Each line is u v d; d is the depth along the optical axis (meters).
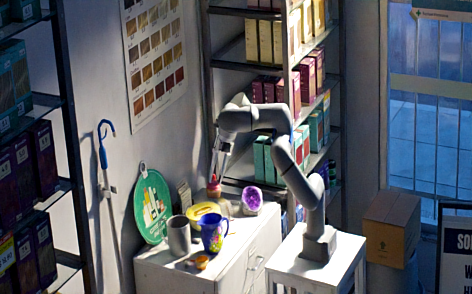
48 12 2.196
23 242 2.202
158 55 3.473
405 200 4.212
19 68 2.149
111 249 3.317
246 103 3.871
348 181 4.606
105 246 3.277
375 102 4.376
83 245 2.400
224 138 3.368
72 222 3.071
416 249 4.512
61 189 2.359
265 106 3.301
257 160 3.856
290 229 3.828
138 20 3.315
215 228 3.338
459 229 3.885
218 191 3.439
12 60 2.122
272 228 3.649
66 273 3.068
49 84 2.875
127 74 3.285
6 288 2.158
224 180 3.950
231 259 3.358
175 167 3.702
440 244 3.918
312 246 3.378
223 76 3.996
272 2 3.567
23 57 2.158
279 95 3.690
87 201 3.141
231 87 4.082
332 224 4.745
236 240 3.471
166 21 3.502
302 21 3.844
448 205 3.881
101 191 3.194
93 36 3.071
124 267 3.414
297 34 3.715
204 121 3.886
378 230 4.077
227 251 3.405
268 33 3.624
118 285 3.387
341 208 4.469
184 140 3.749
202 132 3.890
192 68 3.747
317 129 4.051
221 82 3.984
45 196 2.259
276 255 3.456
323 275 3.302
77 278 3.132
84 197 2.369
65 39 2.222
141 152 3.442
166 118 3.592
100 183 3.196
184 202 3.620
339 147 4.571
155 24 3.429
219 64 3.757
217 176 3.966
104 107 3.179
